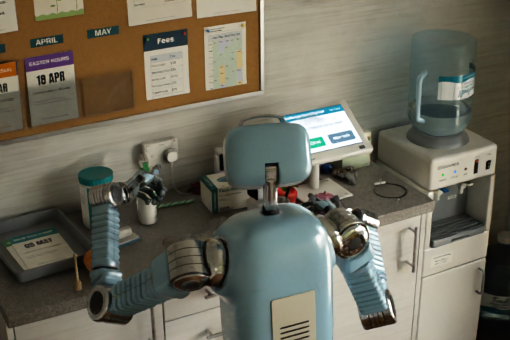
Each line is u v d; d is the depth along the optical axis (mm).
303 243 2014
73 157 2864
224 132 3100
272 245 1986
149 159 2959
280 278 2008
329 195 2830
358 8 3178
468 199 3439
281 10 3033
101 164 2921
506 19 3534
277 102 3159
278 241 1992
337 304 2999
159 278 2044
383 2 3220
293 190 2923
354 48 3232
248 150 1990
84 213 2812
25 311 2405
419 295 3351
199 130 3050
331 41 3174
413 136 3275
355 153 2929
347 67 3248
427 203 2973
